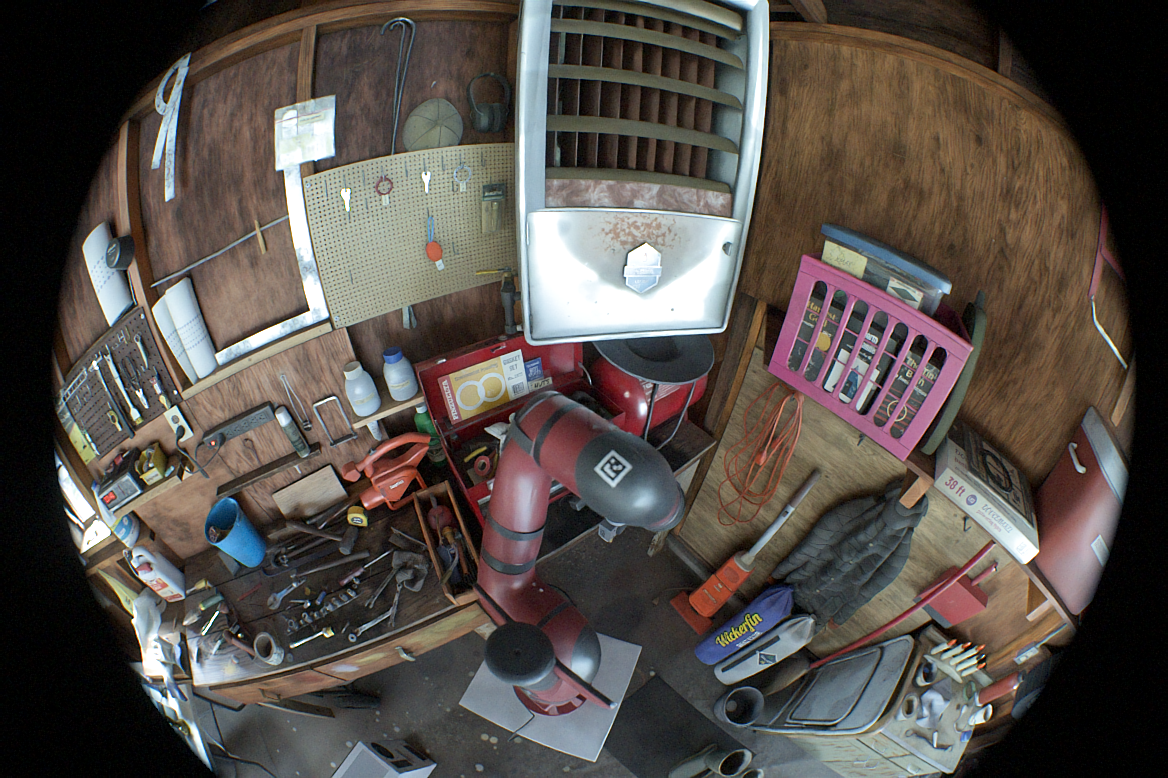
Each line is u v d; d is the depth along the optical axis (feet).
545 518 1.781
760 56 1.368
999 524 0.867
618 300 2.379
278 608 1.851
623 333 2.557
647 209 2.028
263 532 2.463
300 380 2.404
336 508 2.906
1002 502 0.916
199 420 1.670
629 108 1.927
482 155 2.507
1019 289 0.963
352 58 1.390
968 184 1.058
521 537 1.647
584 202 1.935
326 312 2.399
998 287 1.145
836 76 1.489
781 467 3.425
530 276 2.135
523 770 2.593
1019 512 0.783
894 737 1.026
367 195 2.089
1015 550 0.707
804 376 2.037
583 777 2.565
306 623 1.856
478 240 2.974
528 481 1.573
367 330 2.955
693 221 2.141
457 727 3.048
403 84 1.778
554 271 2.143
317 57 1.162
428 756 2.468
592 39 1.555
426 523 2.786
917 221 1.600
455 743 2.797
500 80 2.261
